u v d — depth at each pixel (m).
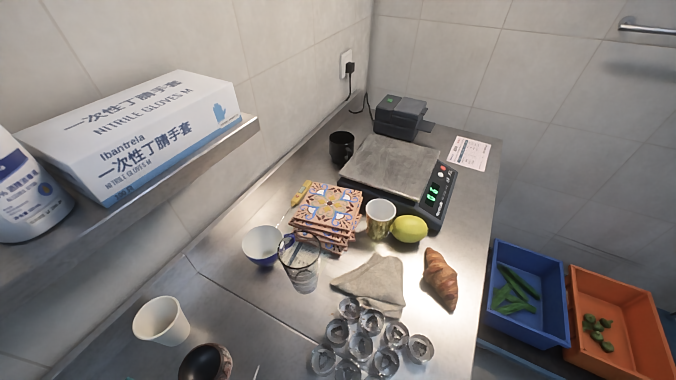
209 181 0.625
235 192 0.719
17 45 0.304
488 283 1.208
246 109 0.655
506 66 1.021
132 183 0.323
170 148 0.352
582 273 1.244
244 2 0.551
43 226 0.279
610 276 1.370
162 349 0.536
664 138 0.940
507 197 1.360
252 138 0.709
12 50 0.302
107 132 0.304
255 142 0.725
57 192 0.287
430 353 0.527
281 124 0.803
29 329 0.404
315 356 0.527
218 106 0.398
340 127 1.143
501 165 1.271
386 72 1.248
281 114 0.787
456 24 1.011
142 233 0.517
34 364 0.425
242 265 0.671
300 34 0.744
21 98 0.320
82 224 0.292
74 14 0.337
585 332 1.179
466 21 0.992
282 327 0.566
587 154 1.079
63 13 0.328
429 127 1.037
